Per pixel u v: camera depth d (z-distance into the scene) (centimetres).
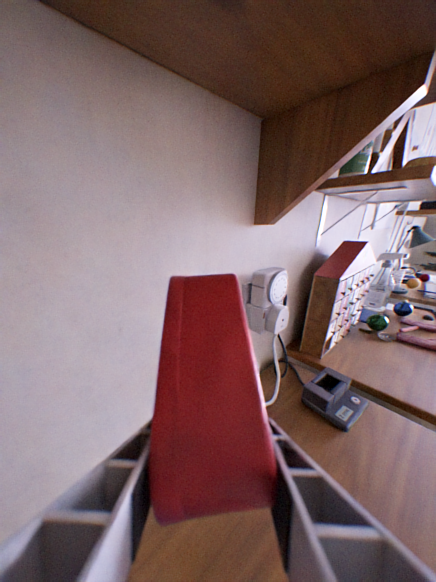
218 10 15.2
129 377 29.0
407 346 63.5
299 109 27.7
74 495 5.3
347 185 41.9
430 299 115.9
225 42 17.9
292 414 41.2
